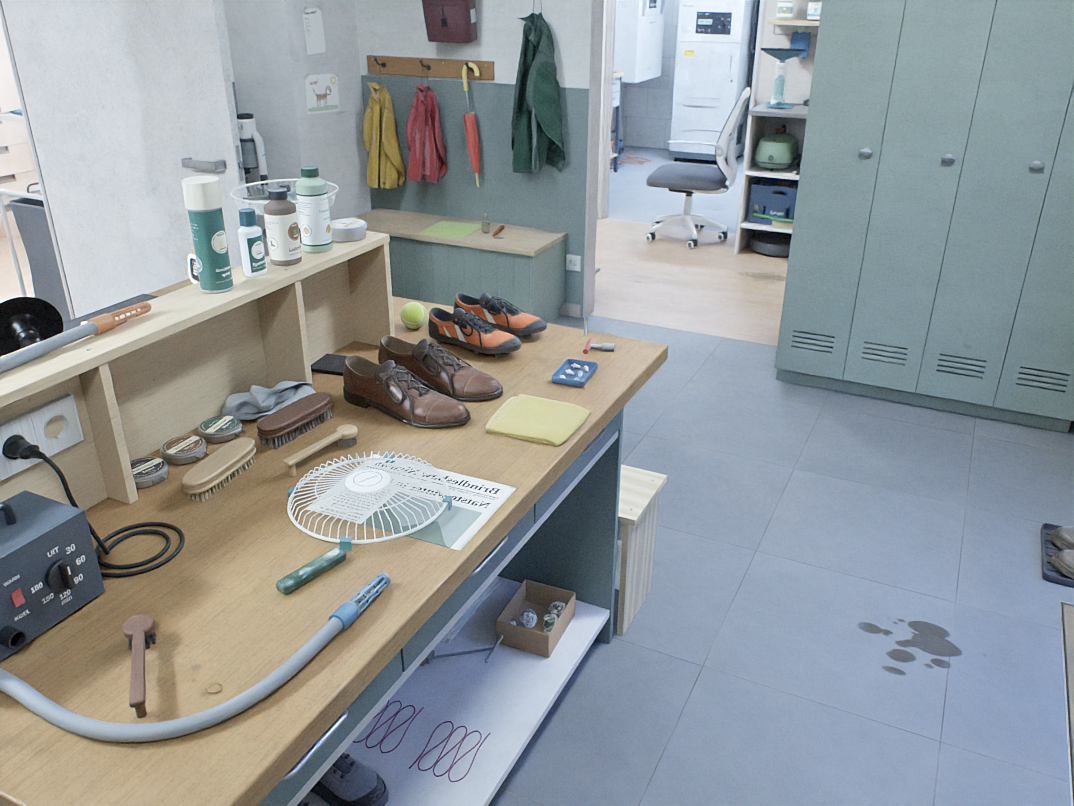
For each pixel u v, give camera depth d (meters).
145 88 3.327
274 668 1.144
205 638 1.194
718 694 2.345
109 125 3.472
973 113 3.344
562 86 4.418
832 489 3.272
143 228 3.618
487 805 1.912
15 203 4.117
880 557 2.894
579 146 4.502
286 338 1.823
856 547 2.944
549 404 1.809
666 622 2.603
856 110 3.496
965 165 3.404
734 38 8.134
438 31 4.455
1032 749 2.182
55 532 1.182
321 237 1.851
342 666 1.147
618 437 2.231
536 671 2.249
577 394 1.883
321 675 1.133
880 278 3.704
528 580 2.462
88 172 3.618
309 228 1.839
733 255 5.949
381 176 4.954
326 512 1.405
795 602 2.687
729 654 2.482
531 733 2.078
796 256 3.821
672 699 2.328
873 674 2.413
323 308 2.018
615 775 2.108
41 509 1.218
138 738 1.023
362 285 2.071
